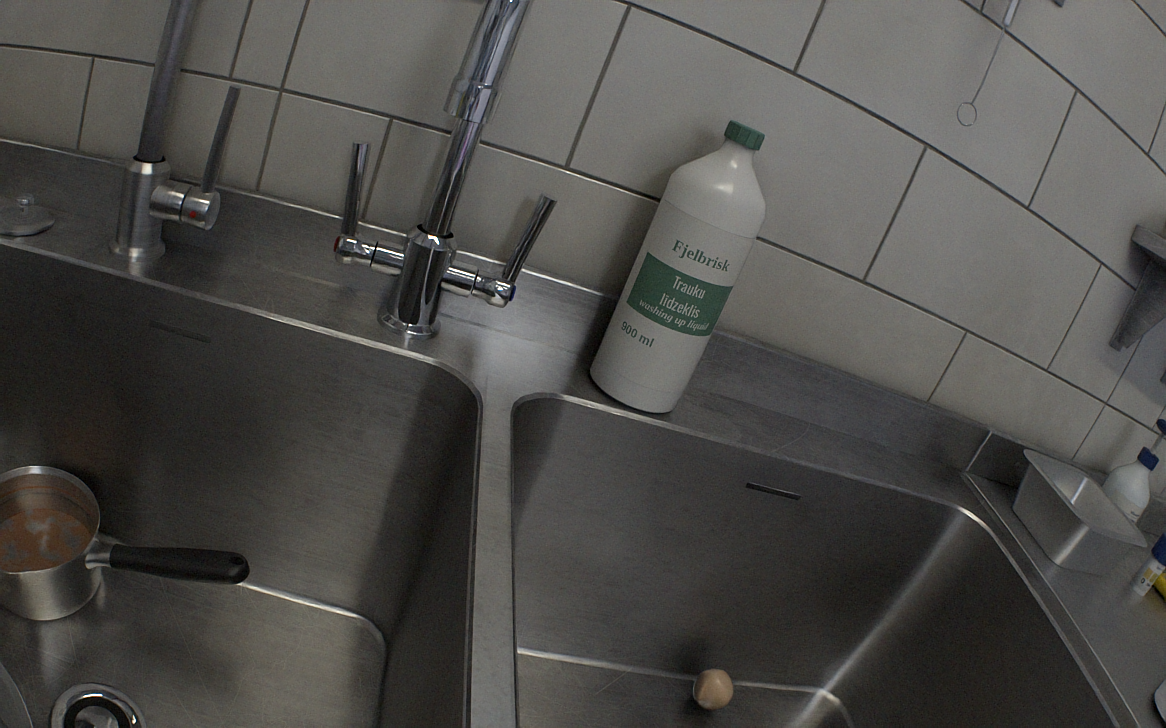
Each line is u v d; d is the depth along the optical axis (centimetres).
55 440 54.2
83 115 50.0
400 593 61.8
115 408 53.5
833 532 66.9
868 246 63.2
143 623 53.8
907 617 71.9
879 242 63.1
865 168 59.4
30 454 54.6
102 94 49.3
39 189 51.2
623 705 67.9
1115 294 67.7
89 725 42.4
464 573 38.0
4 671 33.5
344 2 49.0
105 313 49.6
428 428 56.7
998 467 76.7
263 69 50.9
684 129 56.9
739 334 66.4
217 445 56.2
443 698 33.8
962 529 67.6
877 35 53.1
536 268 61.9
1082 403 75.2
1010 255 64.5
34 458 54.8
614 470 60.9
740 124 50.3
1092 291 67.3
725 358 66.4
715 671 68.8
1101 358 72.1
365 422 56.6
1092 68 53.9
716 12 51.9
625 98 55.3
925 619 70.0
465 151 50.7
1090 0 50.0
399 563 61.6
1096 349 71.3
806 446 65.6
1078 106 56.2
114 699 45.9
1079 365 72.2
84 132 50.7
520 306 62.3
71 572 48.6
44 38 45.2
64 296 48.3
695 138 57.3
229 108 47.3
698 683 68.9
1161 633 59.0
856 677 76.0
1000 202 61.5
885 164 59.2
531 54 52.9
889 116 56.9
